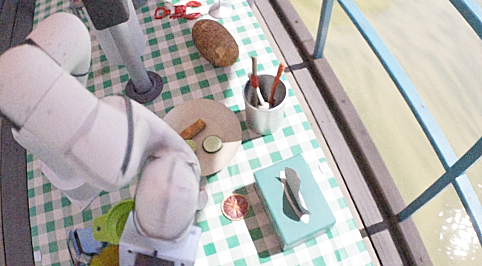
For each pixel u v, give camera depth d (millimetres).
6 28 2221
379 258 1372
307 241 696
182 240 451
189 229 453
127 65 807
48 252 719
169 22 1027
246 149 814
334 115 1696
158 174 409
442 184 1032
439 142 1012
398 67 1154
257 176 701
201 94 894
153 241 435
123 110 401
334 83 1723
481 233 865
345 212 731
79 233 684
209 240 721
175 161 437
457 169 936
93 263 558
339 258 686
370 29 1243
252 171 788
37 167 824
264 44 961
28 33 2152
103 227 641
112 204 769
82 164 357
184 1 1069
